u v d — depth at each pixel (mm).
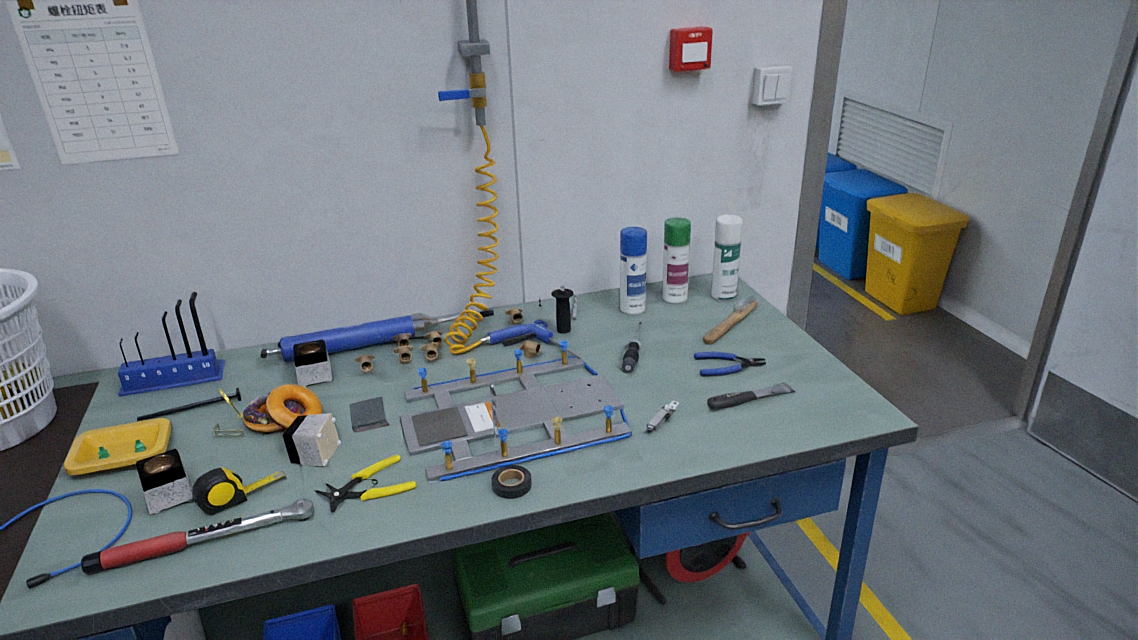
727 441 1430
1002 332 3345
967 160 3388
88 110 1513
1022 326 3245
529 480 1320
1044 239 3076
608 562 1780
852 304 3667
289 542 1233
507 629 1708
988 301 3398
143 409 1579
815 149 2015
